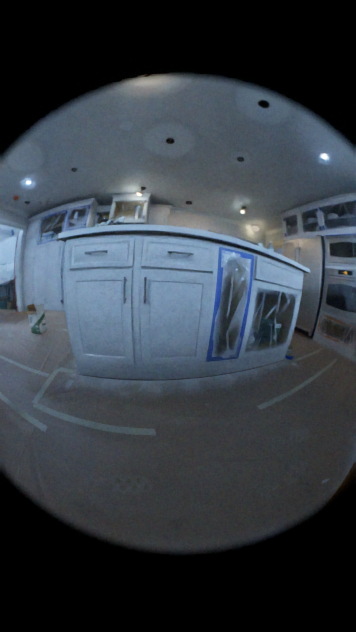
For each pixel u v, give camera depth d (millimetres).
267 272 758
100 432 376
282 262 788
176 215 2725
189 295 702
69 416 385
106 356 699
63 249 1863
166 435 438
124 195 1880
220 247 684
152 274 638
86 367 712
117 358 712
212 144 722
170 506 116
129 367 767
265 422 466
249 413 547
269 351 966
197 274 680
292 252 1822
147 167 1212
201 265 676
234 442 390
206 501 135
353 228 532
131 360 730
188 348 780
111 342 683
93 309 621
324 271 1282
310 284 1536
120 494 129
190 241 631
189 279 679
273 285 814
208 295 719
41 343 905
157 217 2369
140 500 125
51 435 235
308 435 286
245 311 815
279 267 772
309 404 481
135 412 544
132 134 512
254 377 859
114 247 567
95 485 128
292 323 957
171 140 704
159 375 820
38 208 1219
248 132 388
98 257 561
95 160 785
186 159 1062
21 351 652
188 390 749
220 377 880
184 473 261
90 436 336
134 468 256
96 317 634
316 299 1438
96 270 577
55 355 814
